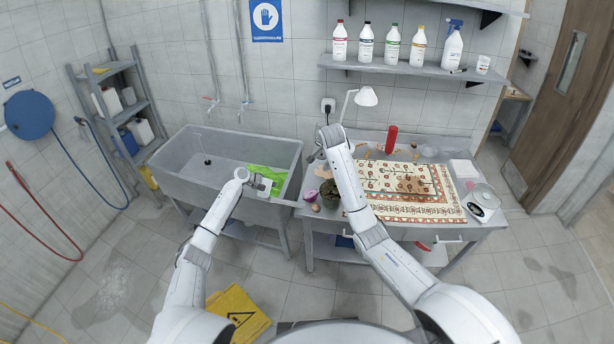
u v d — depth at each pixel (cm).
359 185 63.0
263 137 147.3
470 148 125.9
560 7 147.5
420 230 80.9
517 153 177.8
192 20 122.1
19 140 73.9
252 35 119.7
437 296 25.7
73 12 106.4
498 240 132.8
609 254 78.5
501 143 248.7
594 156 102.9
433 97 115.8
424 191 96.4
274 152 151.8
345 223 86.5
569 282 79.5
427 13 95.9
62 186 103.7
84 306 75.3
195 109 157.3
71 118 115.2
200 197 117.4
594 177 102.5
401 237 88.8
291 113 140.2
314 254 125.9
